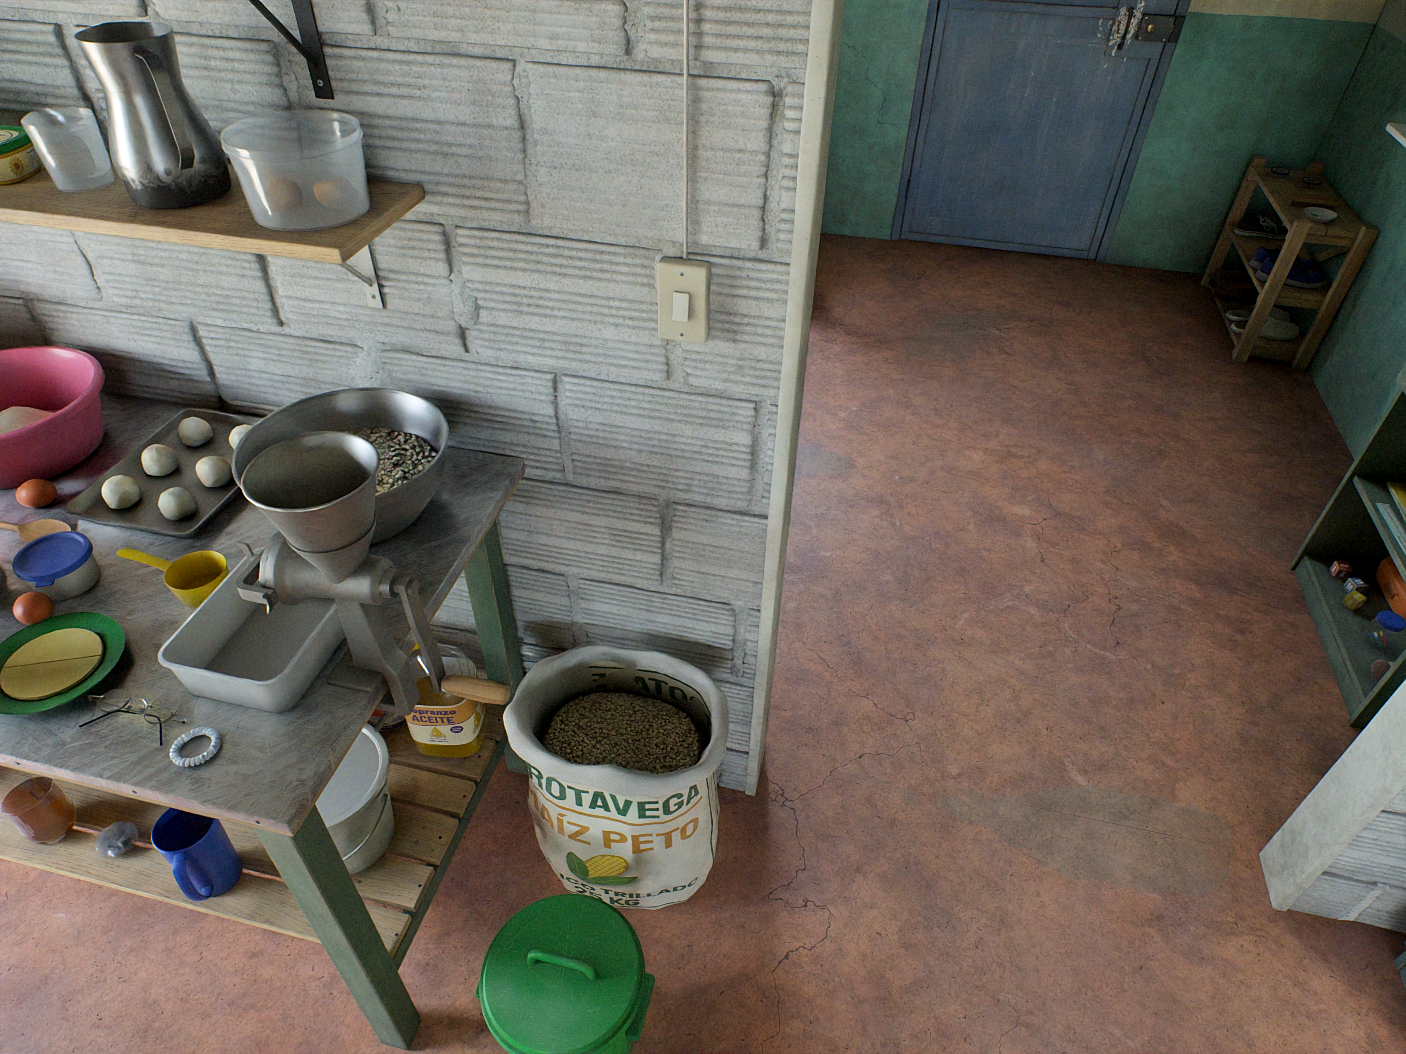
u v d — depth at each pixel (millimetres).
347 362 1456
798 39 1001
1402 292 2854
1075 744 2100
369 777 1495
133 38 1103
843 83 3871
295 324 1430
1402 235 2909
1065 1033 1625
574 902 1463
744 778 1960
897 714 2159
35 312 1561
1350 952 1742
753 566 1538
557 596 1710
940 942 1746
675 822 1553
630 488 1489
